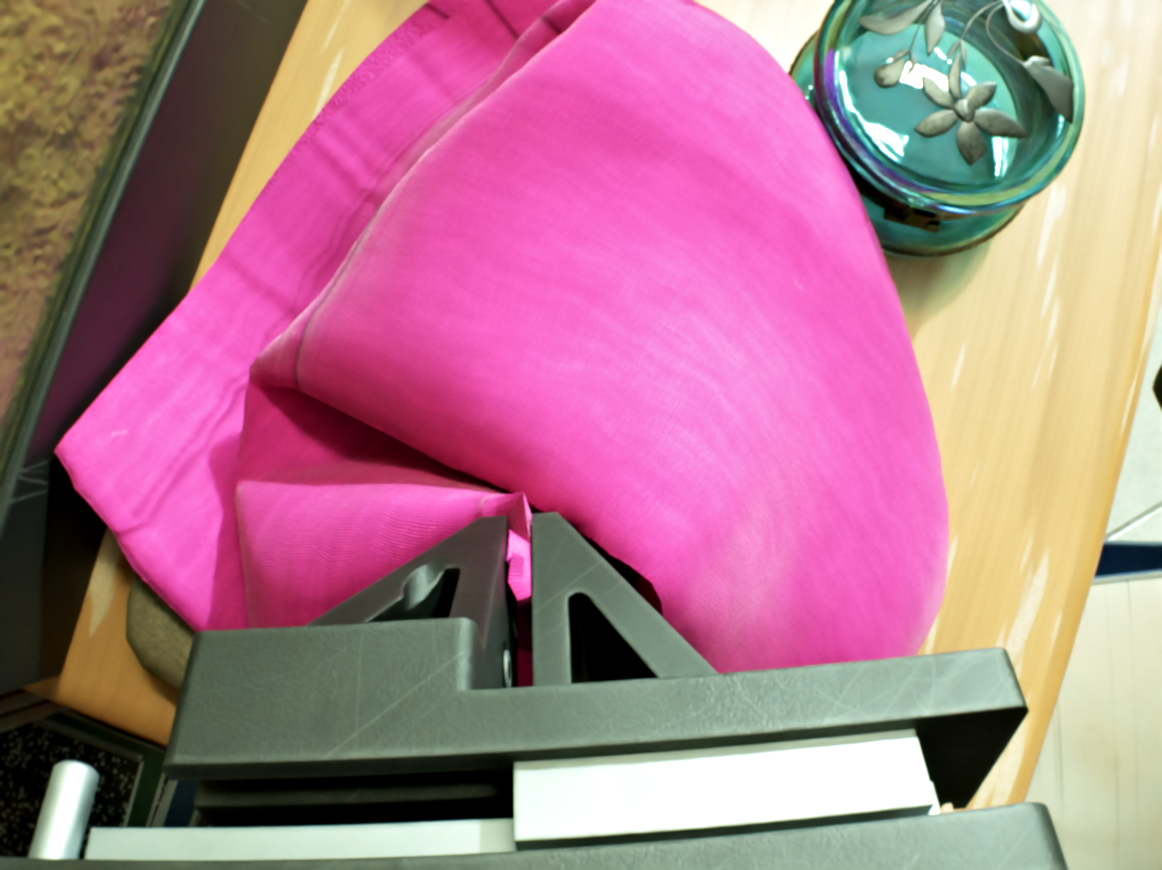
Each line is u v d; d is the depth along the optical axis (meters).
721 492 0.156
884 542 0.194
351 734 0.091
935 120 0.187
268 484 0.184
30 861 0.082
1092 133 0.232
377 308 0.170
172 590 0.184
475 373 0.159
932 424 0.206
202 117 0.200
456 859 0.082
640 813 0.086
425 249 0.169
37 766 0.771
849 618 0.190
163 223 0.200
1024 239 0.229
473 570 0.126
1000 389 0.226
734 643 0.171
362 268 0.176
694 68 0.176
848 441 0.188
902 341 0.198
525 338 0.161
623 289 0.166
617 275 0.167
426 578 0.127
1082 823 0.389
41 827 0.089
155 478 0.192
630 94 0.171
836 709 0.090
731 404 0.163
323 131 0.223
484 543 0.135
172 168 0.195
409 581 0.125
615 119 0.171
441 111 0.218
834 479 0.186
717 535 0.154
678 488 0.150
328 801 0.096
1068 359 0.227
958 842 0.080
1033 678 0.221
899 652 0.198
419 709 0.092
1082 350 0.227
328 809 0.097
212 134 0.207
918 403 0.201
